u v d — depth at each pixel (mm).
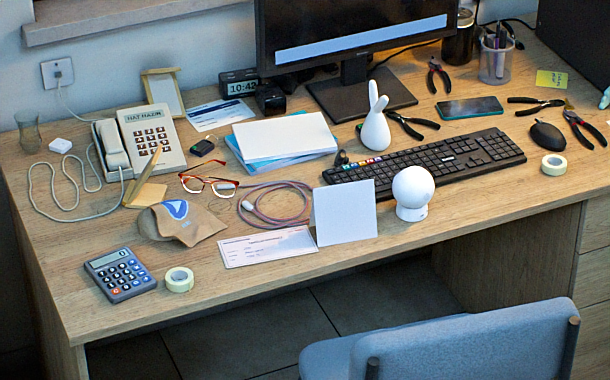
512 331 2196
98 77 2901
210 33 2958
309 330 3403
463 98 2969
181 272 2431
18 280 3130
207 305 2404
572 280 2864
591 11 2931
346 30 2851
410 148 2773
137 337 3386
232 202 2643
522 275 3088
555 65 3090
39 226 2581
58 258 2496
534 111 2905
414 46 3160
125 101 2967
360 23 2856
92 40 2841
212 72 3022
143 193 2655
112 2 2824
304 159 2762
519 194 2657
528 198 2646
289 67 2845
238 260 2482
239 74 2958
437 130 2858
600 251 2831
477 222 2582
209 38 2965
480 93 2986
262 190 2677
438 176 2682
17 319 3198
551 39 3130
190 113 2923
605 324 2993
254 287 2428
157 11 2821
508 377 2282
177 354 3331
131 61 2913
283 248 2511
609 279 2902
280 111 2906
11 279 3120
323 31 2827
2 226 3021
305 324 3423
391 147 2804
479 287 3339
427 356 2175
